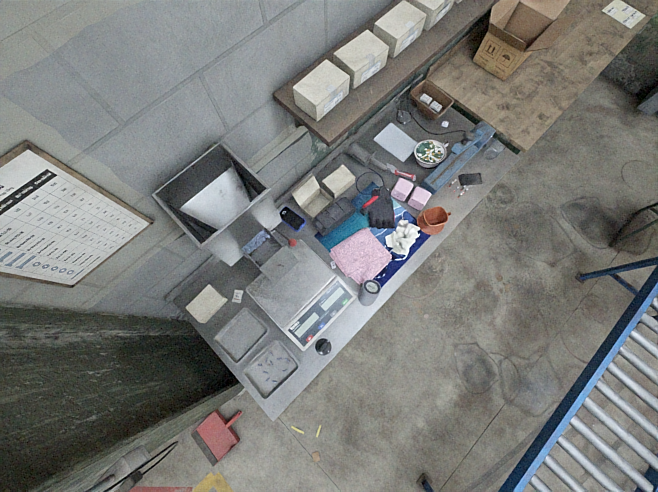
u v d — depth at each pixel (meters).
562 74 1.629
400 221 1.359
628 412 1.333
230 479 1.784
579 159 2.409
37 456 0.600
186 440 1.845
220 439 1.842
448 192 1.425
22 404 0.656
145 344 1.263
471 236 2.223
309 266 1.208
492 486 1.767
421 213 1.381
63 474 0.516
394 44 0.854
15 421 0.618
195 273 1.255
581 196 2.314
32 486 0.555
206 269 1.302
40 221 0.618
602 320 2.041
